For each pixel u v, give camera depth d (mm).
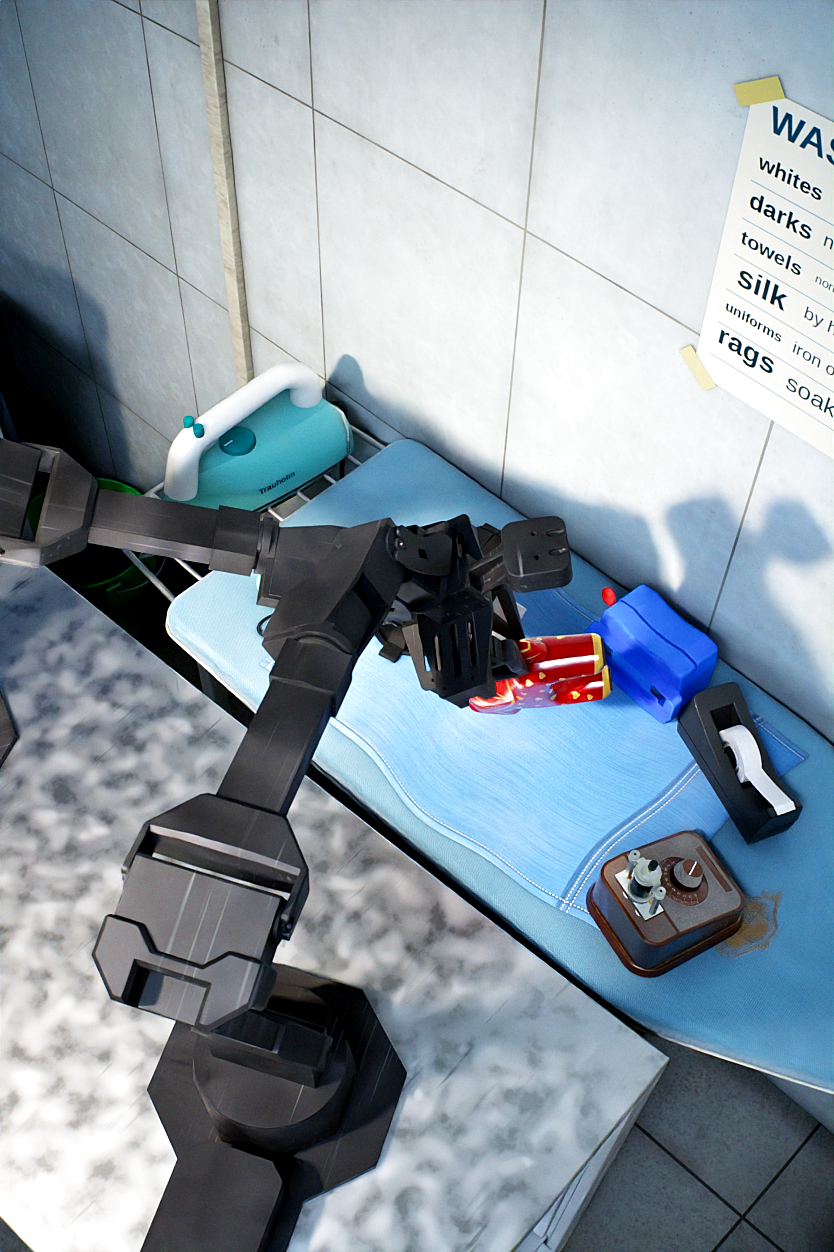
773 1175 1904
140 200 1798
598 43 1074
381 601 931
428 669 1412
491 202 1292
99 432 2421
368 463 1587
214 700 1566
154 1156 1094
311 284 1615
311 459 1561
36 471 1040
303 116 1424
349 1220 1066
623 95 1090
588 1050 1155
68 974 1189
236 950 742
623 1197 1887
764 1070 1186
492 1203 1076
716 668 1419
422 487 1565
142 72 1601
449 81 1230
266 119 1476
